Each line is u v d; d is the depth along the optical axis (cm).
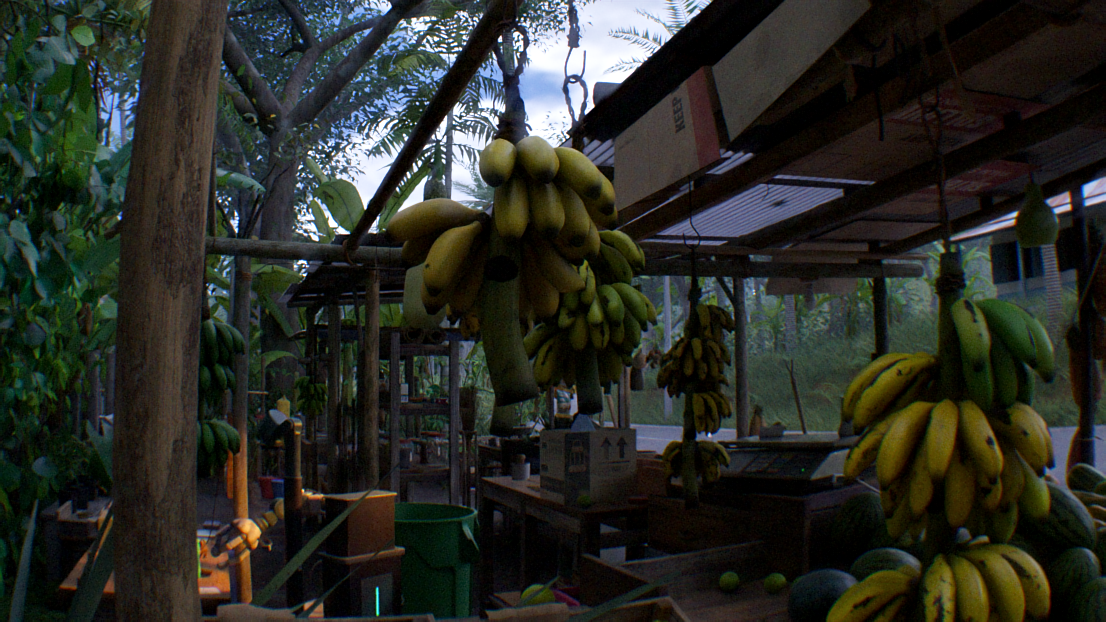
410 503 420.5
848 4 122.8
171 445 73.5
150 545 70.2
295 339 1082.9
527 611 127.4
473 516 381.6
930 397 109.6
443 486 1044.7
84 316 556.7
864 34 147.9
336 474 610.4
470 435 803.8
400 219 88.0
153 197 78.3
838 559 188.1
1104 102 177.3
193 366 77.7
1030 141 207.7
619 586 154.9
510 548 657.8
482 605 337.8
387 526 227.4
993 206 306.1
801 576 159.6
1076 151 266.5
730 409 196.3
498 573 564.9
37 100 462.8
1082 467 211.0
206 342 201.8
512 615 126.1
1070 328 265.2
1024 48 174.0
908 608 101.5
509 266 86.0
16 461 448.1
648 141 186.2
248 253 301.0
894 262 4119.8
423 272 85.3
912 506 92.9
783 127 241.6
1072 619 113.5
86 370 691.9
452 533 368.5
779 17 144.6
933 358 104.8
